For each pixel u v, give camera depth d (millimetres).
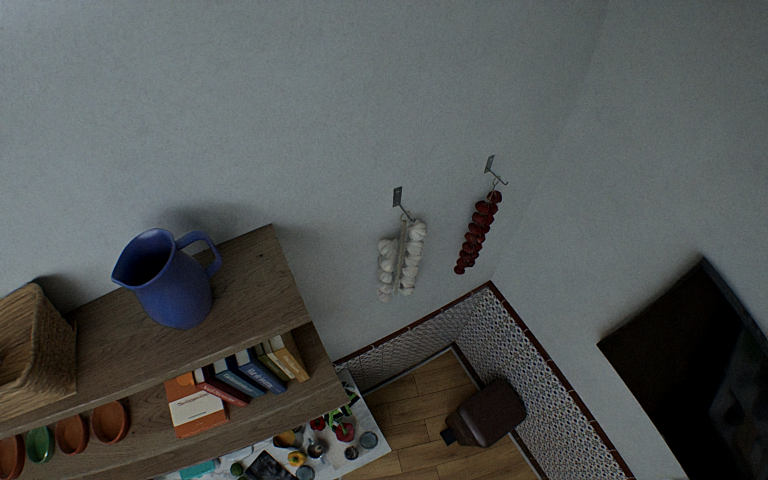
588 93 771
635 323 803
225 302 487
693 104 495
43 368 282
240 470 1127
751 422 409
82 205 347
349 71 451
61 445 486
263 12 322
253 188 521
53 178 290
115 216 397
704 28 380
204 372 518
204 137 406
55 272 375
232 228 557
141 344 423
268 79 397
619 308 930
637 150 699
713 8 335
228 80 366
